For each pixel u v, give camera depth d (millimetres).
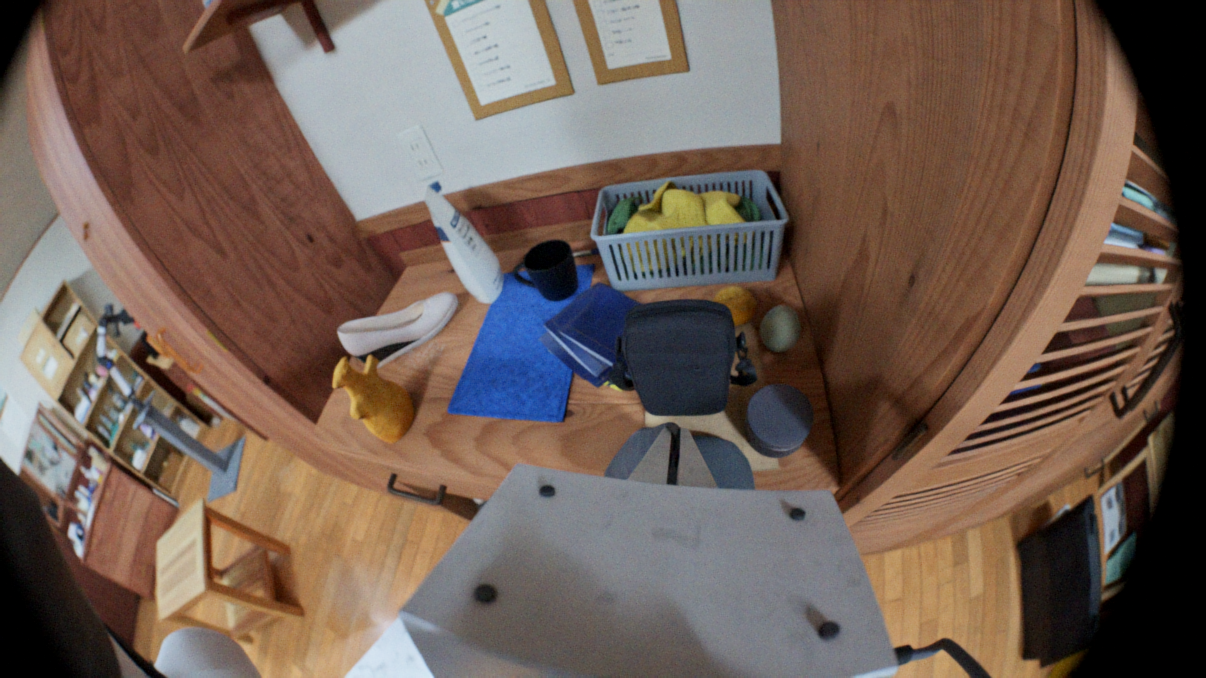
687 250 564
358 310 899
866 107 231
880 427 266
